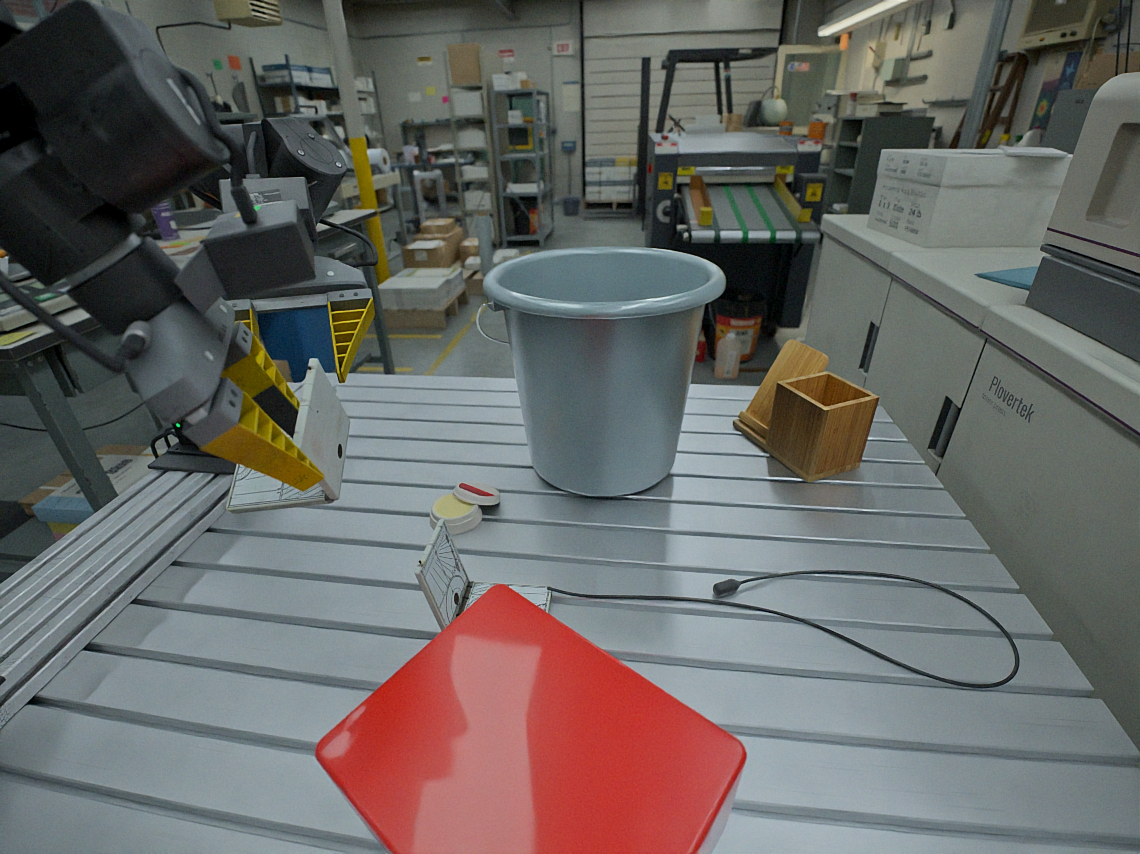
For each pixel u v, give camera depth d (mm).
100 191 236
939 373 895
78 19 207
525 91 5262
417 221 6928
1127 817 355
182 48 5318
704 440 816
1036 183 1001
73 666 494
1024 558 680
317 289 494
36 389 1137
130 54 217
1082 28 2989
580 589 565
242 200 273
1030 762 393
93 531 606
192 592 575
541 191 5800
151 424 2651
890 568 575
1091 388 567
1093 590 571
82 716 449
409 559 612
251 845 364
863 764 400
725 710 443
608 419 619
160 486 682
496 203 5853
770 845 357
